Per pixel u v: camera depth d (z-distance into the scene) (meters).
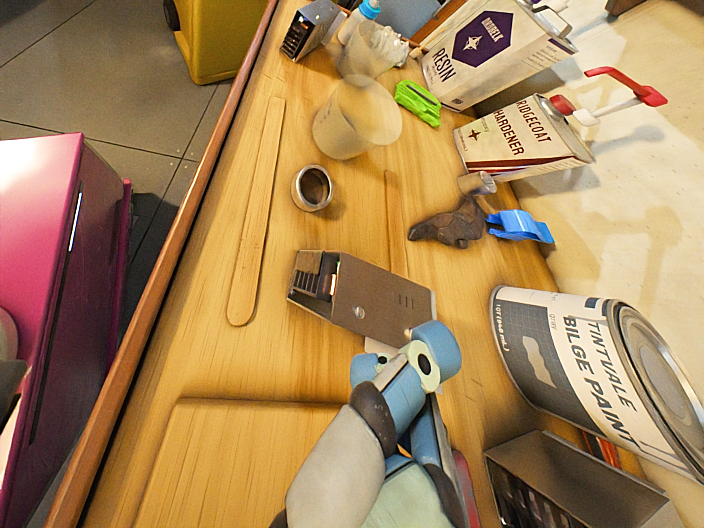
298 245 0.243
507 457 0.205
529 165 0.353
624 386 0.191
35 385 0.301
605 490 0.178
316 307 0.218
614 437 0.198
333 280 0.177
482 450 0.212
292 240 0.243
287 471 0.153
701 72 0.315
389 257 0.277
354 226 0.281
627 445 0.193
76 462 0.124
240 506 0.139
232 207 0.237
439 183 0.386
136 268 0.779
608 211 0.348
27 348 0.300
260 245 0.225
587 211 0.367
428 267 0.292
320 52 0.452
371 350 0.205
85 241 0.455
